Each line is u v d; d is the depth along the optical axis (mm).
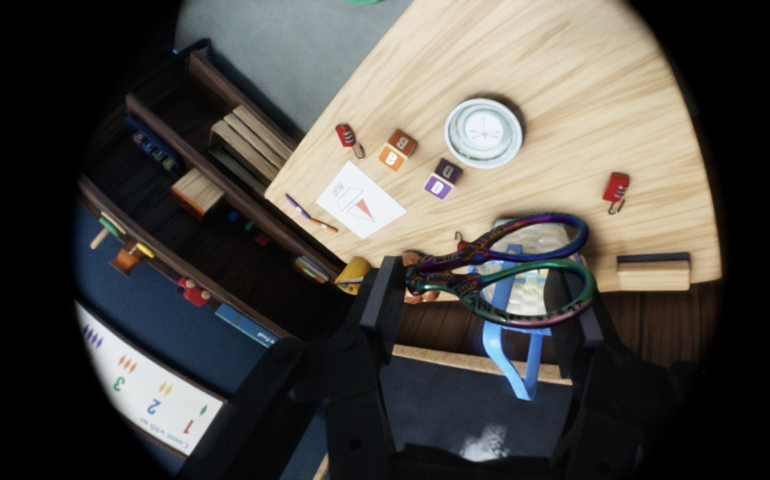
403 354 804
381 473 51
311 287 1458
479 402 555
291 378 77
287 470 831
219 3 922
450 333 757
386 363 100
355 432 58
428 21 291
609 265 443
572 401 78
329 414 61
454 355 672
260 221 1159
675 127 255
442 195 434
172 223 1133
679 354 364
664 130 263
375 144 467
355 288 784
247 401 70
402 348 825
